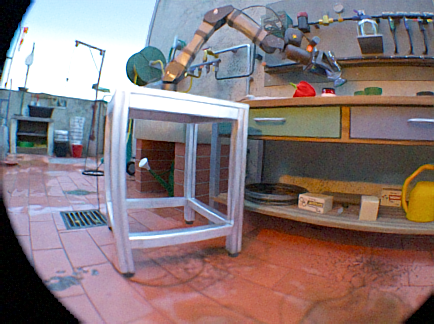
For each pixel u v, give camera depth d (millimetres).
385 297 389
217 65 1588
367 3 1068
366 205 708
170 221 1036
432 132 531
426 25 840
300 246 829
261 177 1411
